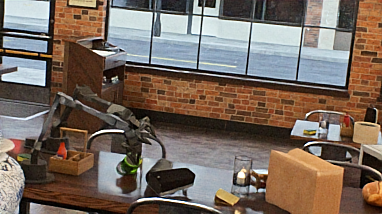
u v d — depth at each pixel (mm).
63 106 8798
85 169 3744
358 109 9303
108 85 8986
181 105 9821
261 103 9572
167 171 3506
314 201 3183
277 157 3412
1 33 10391
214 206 3350
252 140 9269
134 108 9972
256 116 9614
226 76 9654
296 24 9455
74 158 3752
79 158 3847
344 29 9329
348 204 3581
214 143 8890
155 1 9827
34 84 10410
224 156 8262
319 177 3168
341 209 3486
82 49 8639
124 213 3293
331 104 9370
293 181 3306
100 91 8669
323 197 3203
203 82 9704
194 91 9751
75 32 10001
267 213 3318
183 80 9762
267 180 3478
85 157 3845
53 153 4009
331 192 3221
